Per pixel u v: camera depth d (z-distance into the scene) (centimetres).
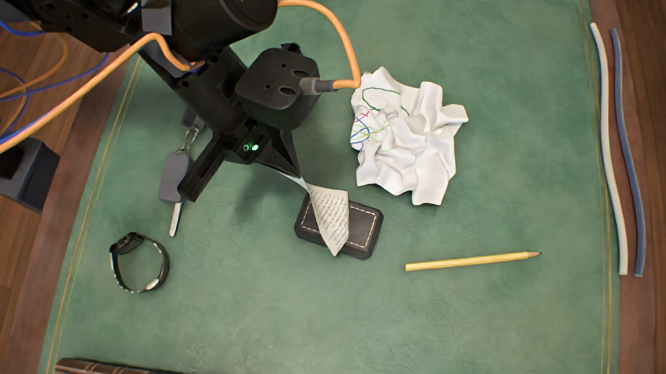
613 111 55.5
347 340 46.5
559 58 58.4
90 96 57.9
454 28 60.2
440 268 48.9
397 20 60.8
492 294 47.7
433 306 47.5
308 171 53.2
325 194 49.3
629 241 49.3
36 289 48.7
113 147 54.9
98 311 47.8
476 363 45.2
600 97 56.2
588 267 48.3
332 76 57.7
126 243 47.3
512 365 44.9
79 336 46.7
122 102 57.2
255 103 28.8
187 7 25.8
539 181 52.2
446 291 48.0
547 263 48.7
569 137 54.1
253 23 26.8
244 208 51.8
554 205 51.1
